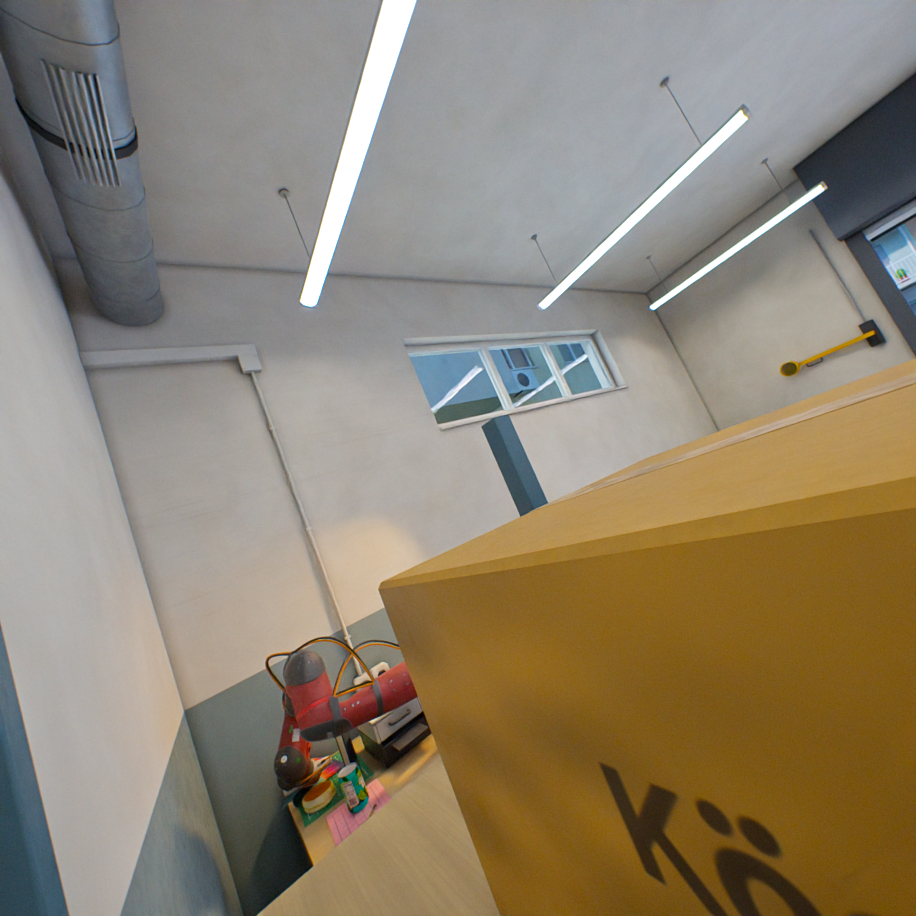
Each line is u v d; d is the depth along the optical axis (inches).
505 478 23.76
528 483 23.00
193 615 61.34
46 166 46.51
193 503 66.36
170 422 68.63
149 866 23.22
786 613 2.37
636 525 3.43
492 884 7.57
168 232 71.55
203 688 59.05
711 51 80.27
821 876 2.60
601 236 130.69
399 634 8.19
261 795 58.40
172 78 52.01
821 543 2.15
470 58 63.86
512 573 4.49
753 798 2.85
